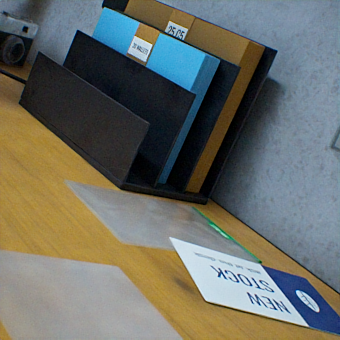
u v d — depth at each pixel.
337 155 0.638
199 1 0.833
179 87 0.656
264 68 0.685
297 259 0.652
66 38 1.063
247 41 0.665
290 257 0.678
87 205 0.552
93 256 0.454
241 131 0.739
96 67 0.764
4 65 1.024
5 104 0.775
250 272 0.550
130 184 0.642
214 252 0.559
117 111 0.658
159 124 0.669
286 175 0.681
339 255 0.616
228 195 0.737
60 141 0.718
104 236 0.500
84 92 0.705
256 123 0.725
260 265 0.578
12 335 0.316
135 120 0.635
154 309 0.414
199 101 0.673
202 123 0.682
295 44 0.702
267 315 0.477
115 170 0.645
